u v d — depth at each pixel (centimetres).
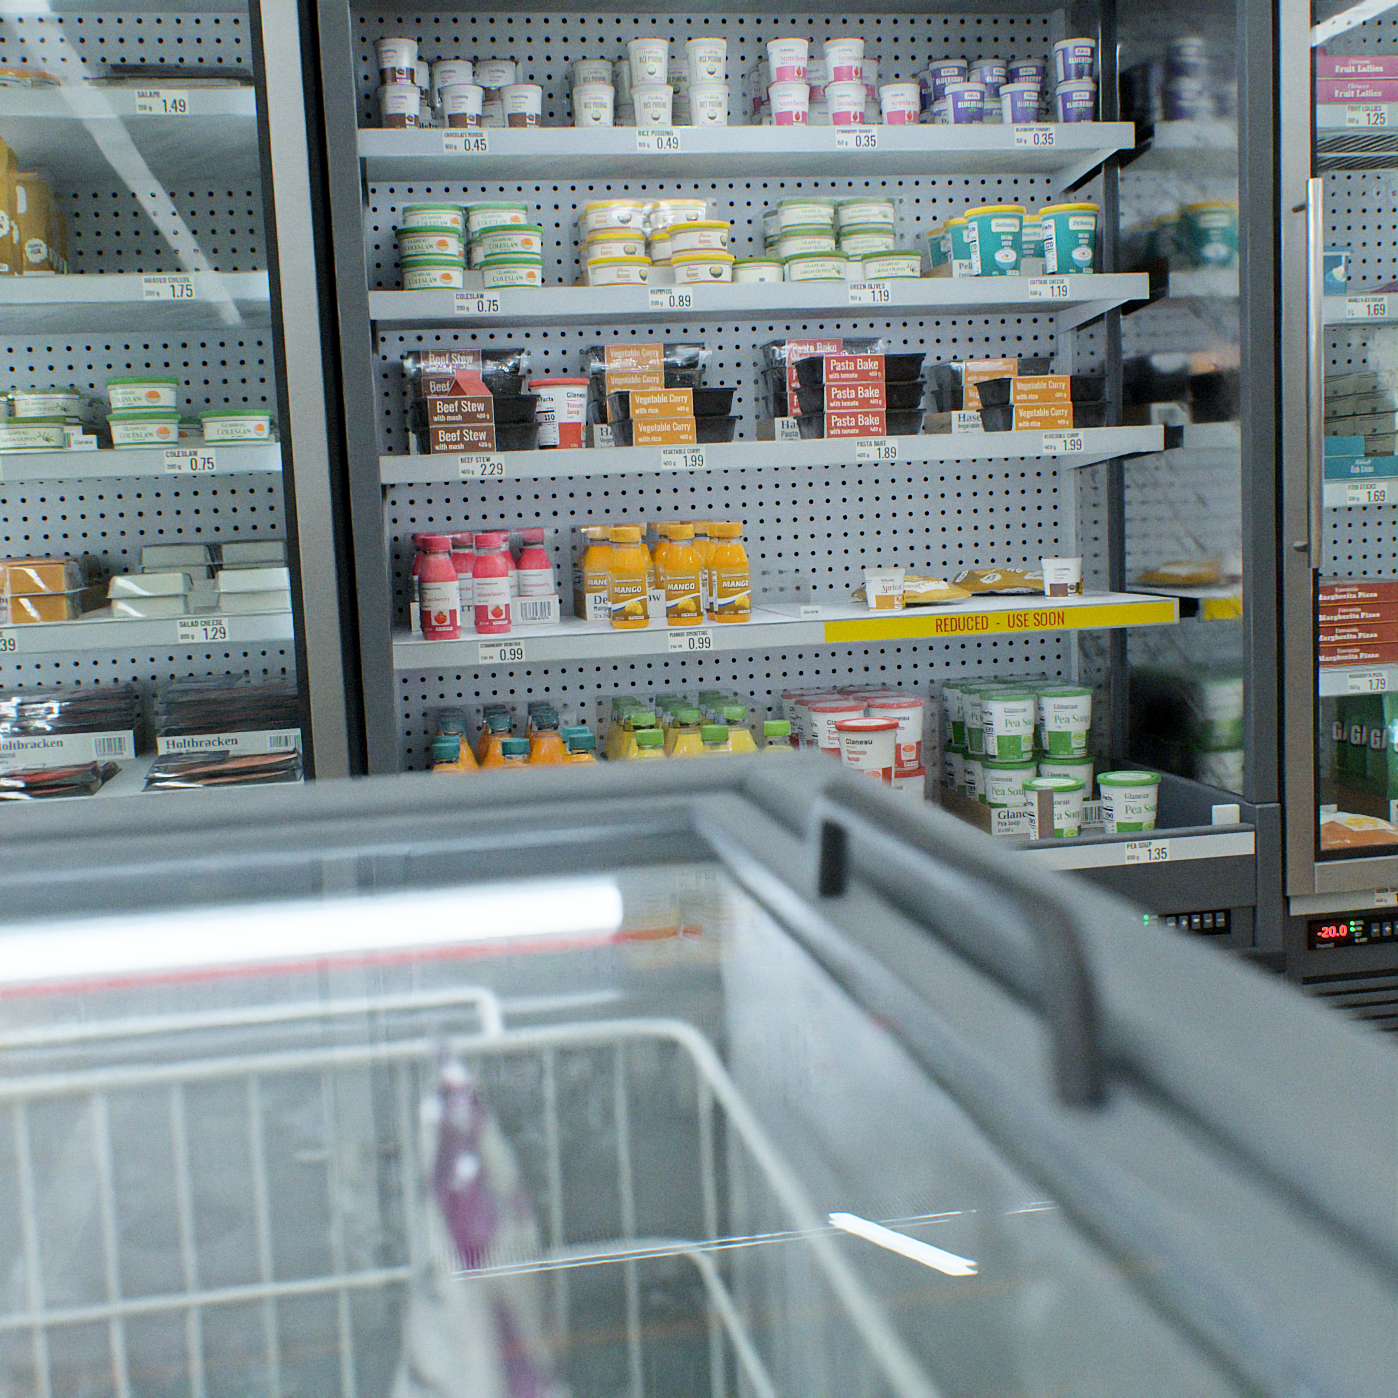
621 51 296.8
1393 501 272.6
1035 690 300.6
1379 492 272.0
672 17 297.7
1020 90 280.7
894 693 298.8
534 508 301.9
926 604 290.4
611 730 302.1
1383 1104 35.3
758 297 269.4
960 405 299.6
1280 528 258.2
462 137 263.5
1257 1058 38.5
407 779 84.5
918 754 288.8
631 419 265.3
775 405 297.0
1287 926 270.3
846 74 275.7
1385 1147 33.1
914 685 317.2
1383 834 277.4
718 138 270.3
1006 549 317.7
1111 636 304.1
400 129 261.9
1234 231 255.8
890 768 265.0
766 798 78.2
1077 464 309.6
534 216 297.0
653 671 308.4
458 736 262.8
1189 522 275.6
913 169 302.0
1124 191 291.0
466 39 292.1
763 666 311.9
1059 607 273.6
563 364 300.3
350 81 225.6
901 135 275.3
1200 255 266.5
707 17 298.8
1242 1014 41.6
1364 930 272.1
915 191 308.2
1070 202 309.1
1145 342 286.8
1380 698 314.7
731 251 303.5
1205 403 267.9
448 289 264.5
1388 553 332.3
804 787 76.9
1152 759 294.3
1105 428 276.8
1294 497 257.2
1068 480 315.4
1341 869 264.6
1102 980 45.0
